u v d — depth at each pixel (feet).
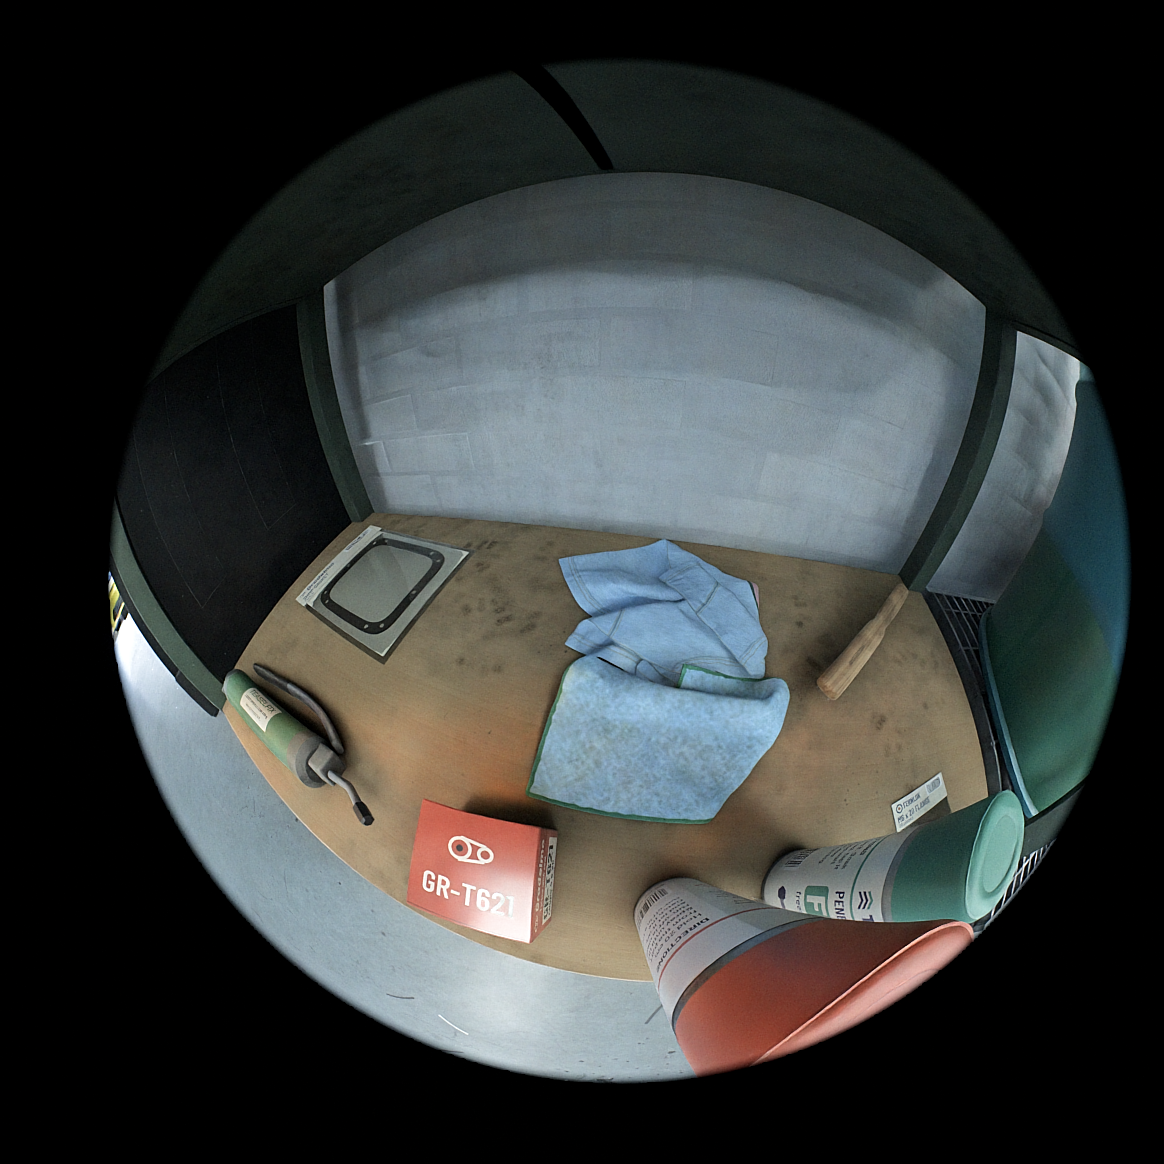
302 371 1.044
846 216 0.455
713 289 0.925
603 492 1.698
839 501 1.439
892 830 0.490
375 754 0.700
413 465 1.749
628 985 0.457
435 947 0.466
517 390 1.370
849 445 1.230
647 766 0.763
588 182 0.605
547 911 0.414
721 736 0.810
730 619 1.065
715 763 0.745
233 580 0.857
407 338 1.172
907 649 1.018
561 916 0.439
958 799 0.449
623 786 0.724
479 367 1.296
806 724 0.842
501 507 1.877
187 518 0.440
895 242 0.428
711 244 0.778
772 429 1.293
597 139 0.249
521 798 0.689
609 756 0.784
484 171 0.329
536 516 1.886
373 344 1.175
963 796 0.446
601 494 1.709
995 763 0.510
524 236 0.818
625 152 0.324
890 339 0.809
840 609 1.215
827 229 0.555
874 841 0.290
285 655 0.885
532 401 1.407
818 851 0.426
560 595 1.268
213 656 0.642
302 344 0.825
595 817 0.665
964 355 0.634
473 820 0.466
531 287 1.007
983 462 0.720
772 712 0.771
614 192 0.644
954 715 0.723
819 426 1.218
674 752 0.788
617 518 1.795
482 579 1.325
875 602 1.242
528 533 1.582
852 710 0.854
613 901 0.482
